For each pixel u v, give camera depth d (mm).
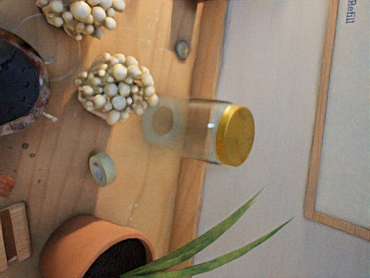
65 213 439
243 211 408
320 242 456
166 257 396
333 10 477
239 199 562
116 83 421
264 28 575
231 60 619
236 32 620
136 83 439
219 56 623
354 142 436
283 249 493
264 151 540
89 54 449
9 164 372
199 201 608
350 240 429
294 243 482
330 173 452
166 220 630
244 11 613
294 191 493
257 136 554
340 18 473
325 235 452
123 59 399
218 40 623
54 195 423
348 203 430
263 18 580
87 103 392
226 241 569
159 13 561
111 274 380
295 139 504
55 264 368
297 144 500
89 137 461
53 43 403
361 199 420
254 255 526
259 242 422
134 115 532
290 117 515
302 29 522
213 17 642
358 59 447
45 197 413
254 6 598
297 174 494
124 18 496
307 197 466
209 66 631
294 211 489
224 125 426
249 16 603
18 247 375
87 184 465
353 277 420
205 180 624
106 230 391
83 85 413
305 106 500
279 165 517
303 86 507
